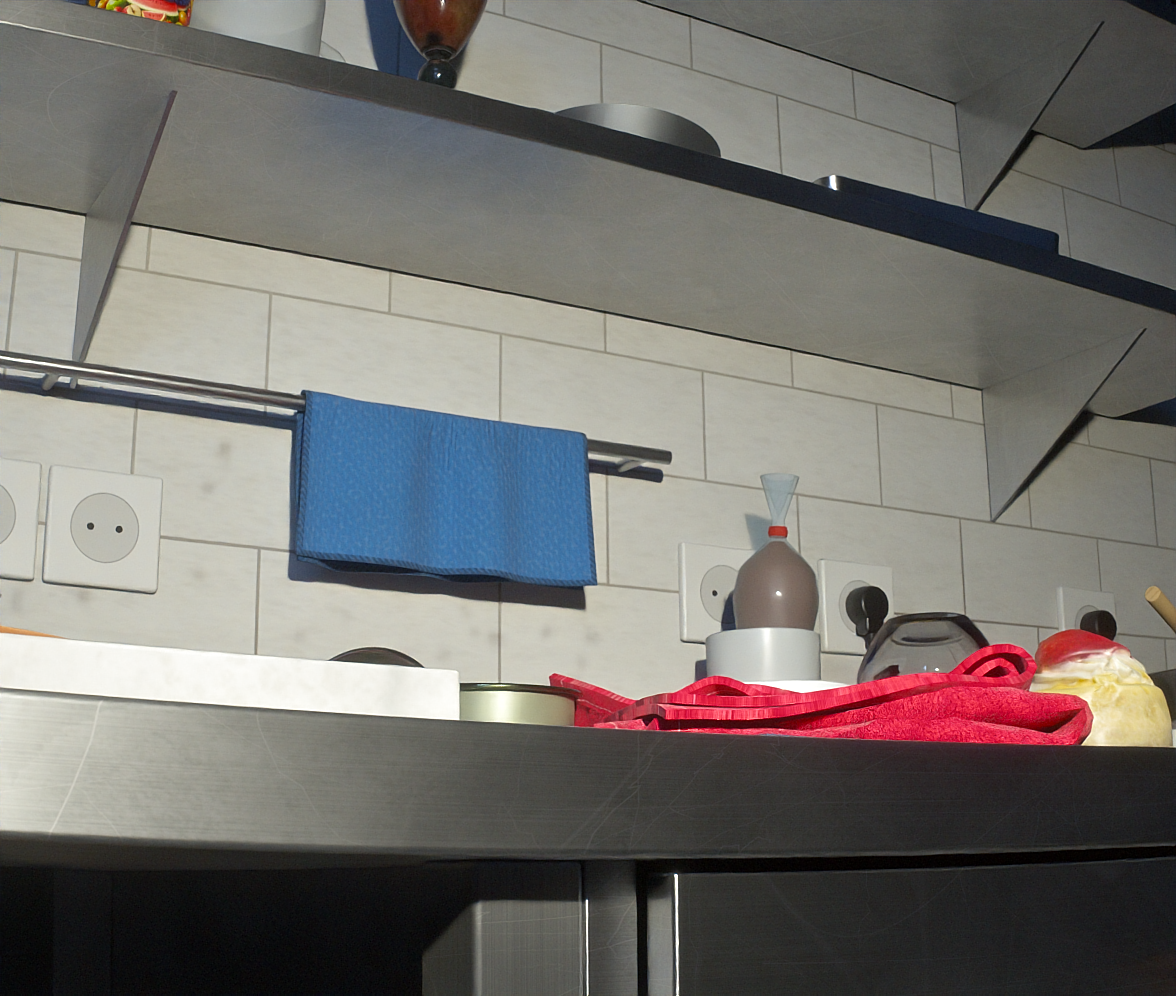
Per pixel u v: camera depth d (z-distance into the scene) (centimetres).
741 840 51.5
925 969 55.7
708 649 129.0
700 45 153.1
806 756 53.6
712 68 153.2
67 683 48.1
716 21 153.6
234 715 44.0
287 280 125.6
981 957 57.2
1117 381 158.8
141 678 49.3
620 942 51.9
